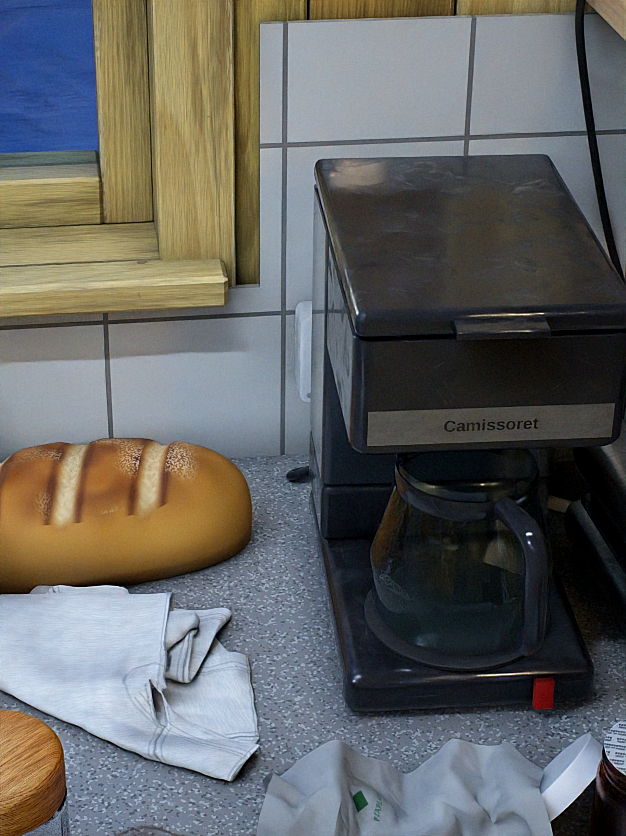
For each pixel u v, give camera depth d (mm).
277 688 1265
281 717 1237
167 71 1365
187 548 1367
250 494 1493
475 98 1412
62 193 1489
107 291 1409
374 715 1240
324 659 1295
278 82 1380
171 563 1365
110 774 1182
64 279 1411
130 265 1436
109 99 1454
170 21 1346
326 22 1362
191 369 1495
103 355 1476
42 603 1298
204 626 1310
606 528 1355
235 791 1169
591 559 1354
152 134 1454
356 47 1375
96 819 1144
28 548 1330
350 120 1405
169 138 1393
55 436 1508
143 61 1443
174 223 1430
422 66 1391
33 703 1231
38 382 1479
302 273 1466
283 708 1245
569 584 1384
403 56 1385
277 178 1420
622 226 1489
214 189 1420
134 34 1430
